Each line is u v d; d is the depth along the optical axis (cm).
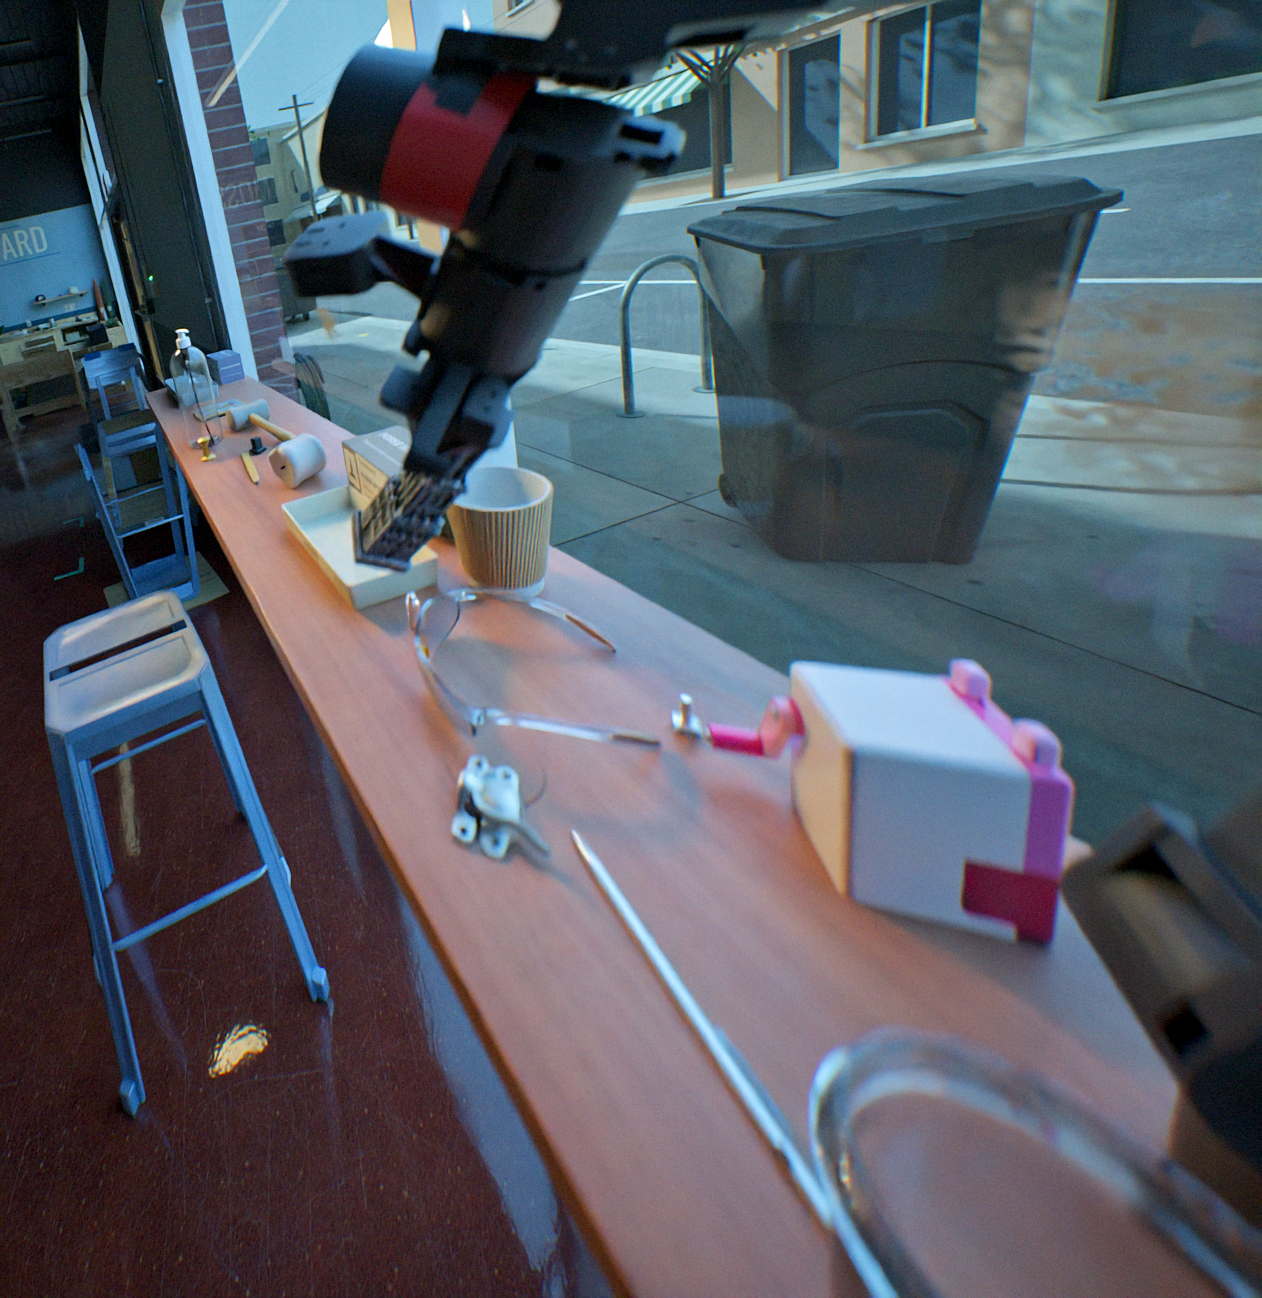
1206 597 146.2
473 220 21.7
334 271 27.8
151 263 361.3
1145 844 18.9
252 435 122.2
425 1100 94.5
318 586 65.4
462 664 49.8
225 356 174.4
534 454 305.6
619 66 16.8
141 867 142.1
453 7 67.9
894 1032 24.9
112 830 153.3
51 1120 102.4
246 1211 87.8
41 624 256.7
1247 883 16.8
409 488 36.2
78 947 128.1
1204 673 129.4
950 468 164.0
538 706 44.1
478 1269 78.6
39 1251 88.7
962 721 27.3
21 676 224.6
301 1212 86.6
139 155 294.1
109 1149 97.3
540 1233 80.2
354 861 132.2
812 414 170.3
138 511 320.4
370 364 570.5
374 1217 84.6
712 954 28.6
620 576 202.0
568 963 29.5
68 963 125.5
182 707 98.9
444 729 44.1
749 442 197.8
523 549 53.5
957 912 27.4
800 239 155.8
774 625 167.8
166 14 182.2
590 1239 22.6
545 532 53.9
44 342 742.1
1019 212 136.6
